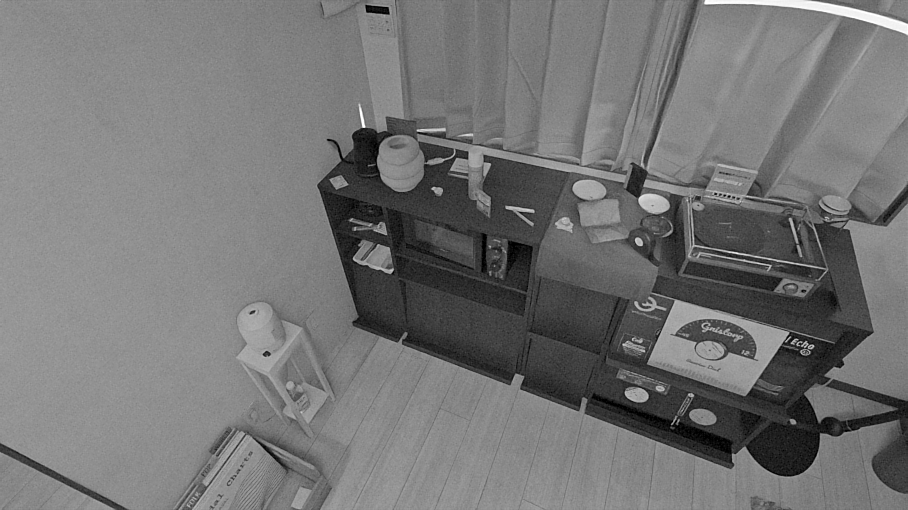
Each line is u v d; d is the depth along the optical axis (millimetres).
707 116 1453
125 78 1036
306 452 1934
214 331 1500
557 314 1706
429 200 1685
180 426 1472
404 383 2132
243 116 1376
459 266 1817
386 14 1679
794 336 1353
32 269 965
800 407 1934
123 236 1130
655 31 1333
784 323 1349
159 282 1259
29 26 855
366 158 1750
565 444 1892
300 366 1973
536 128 1813
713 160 1582
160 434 1404
